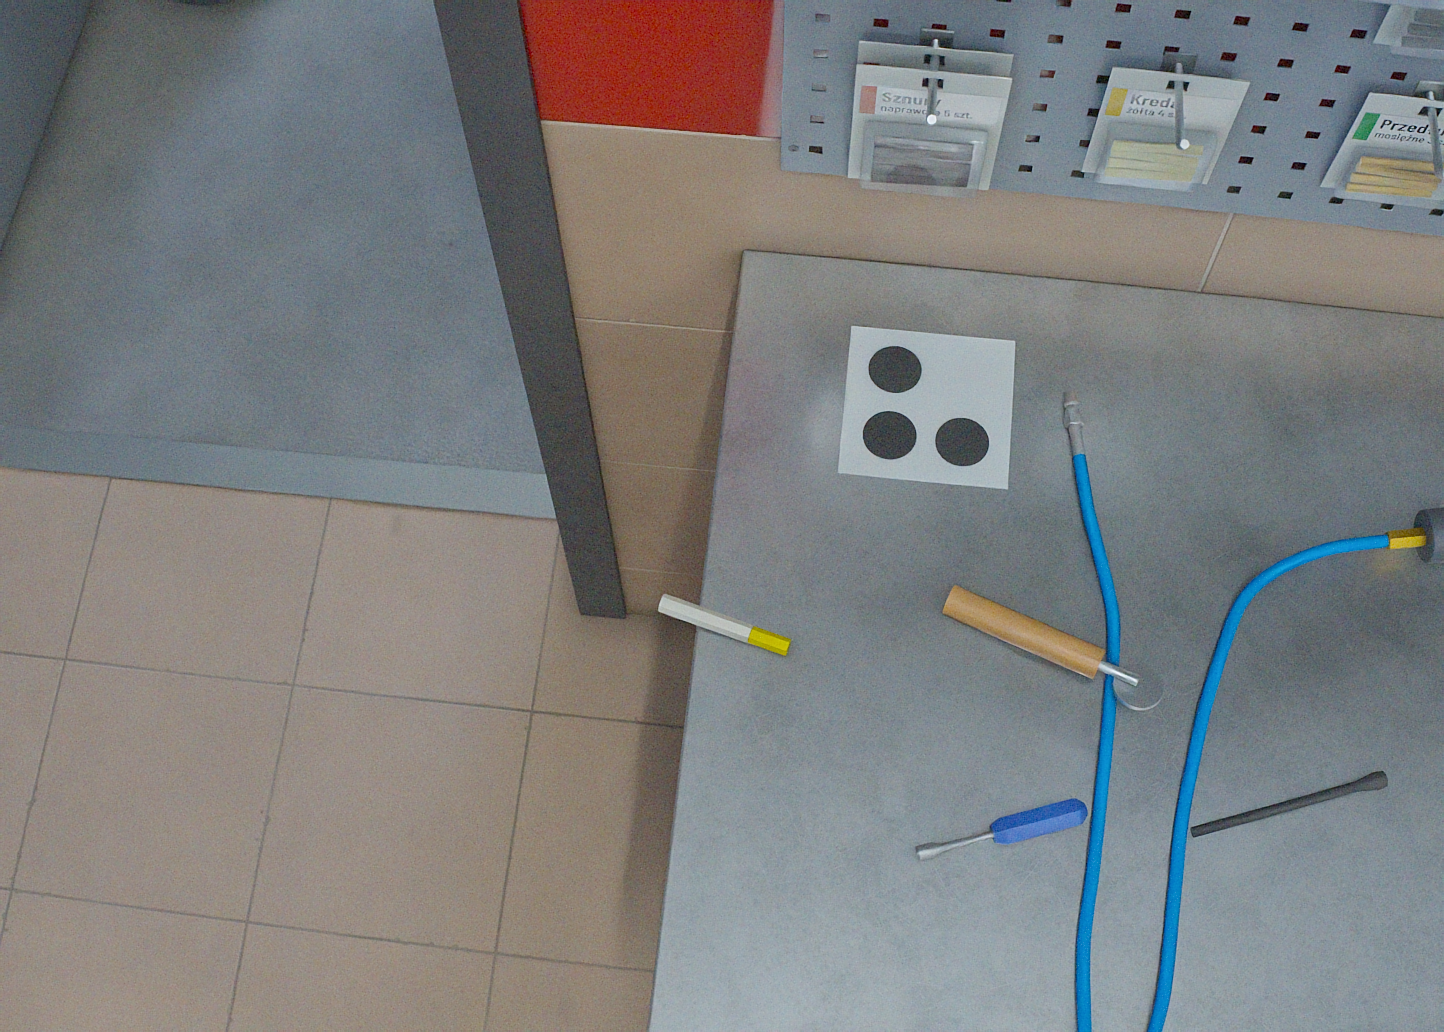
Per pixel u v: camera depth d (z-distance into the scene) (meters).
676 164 1.402
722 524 1.410
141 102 2.667
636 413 1.809
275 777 2.267
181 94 2.671
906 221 1.439
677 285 1.571
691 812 1.324
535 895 2.206
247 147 2.630
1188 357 1.459
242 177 2.610
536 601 2.352
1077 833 1.312
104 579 2.373
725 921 1.293
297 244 2.564
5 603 2.363
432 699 2.303
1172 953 1.266
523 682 2.310
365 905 2.204
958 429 1.434
